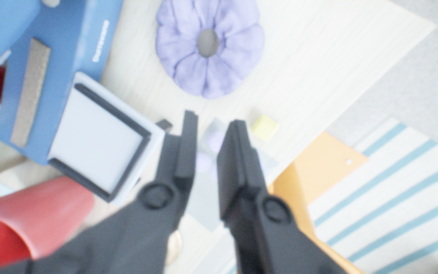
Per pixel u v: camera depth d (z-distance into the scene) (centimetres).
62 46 22.2
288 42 20.4
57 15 21.2
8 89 25.8
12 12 16.9
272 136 23.7
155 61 24.6
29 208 27.2
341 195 102.7
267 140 22.4
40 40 22.6
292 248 5.8
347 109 90.3
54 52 22.6
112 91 27.5
